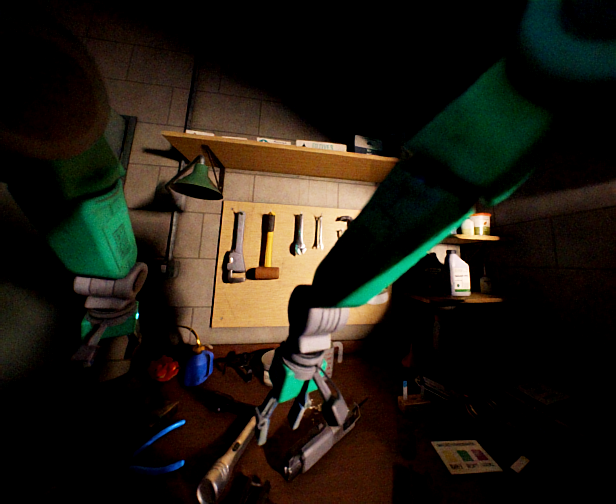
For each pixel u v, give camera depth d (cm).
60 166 15.4
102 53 86.9
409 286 96.4
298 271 86.4
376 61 112.0
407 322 93.7
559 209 73.5
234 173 89.6
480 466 37.5
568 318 69.3
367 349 86.8
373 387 62.3
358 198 98.3
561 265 72.1
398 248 15.5
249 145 70.8
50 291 58.5
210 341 78.7
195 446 40.5
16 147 11.3
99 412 42.7
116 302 32.4
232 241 83.5
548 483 34.4
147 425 44.5
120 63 87.7
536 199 81.1
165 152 85.8
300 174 93.8
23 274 51.6
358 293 19.5
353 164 82.7
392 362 78.5
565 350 69.5
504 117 10.9
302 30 106.5
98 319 31.8
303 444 37.7
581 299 66.3
